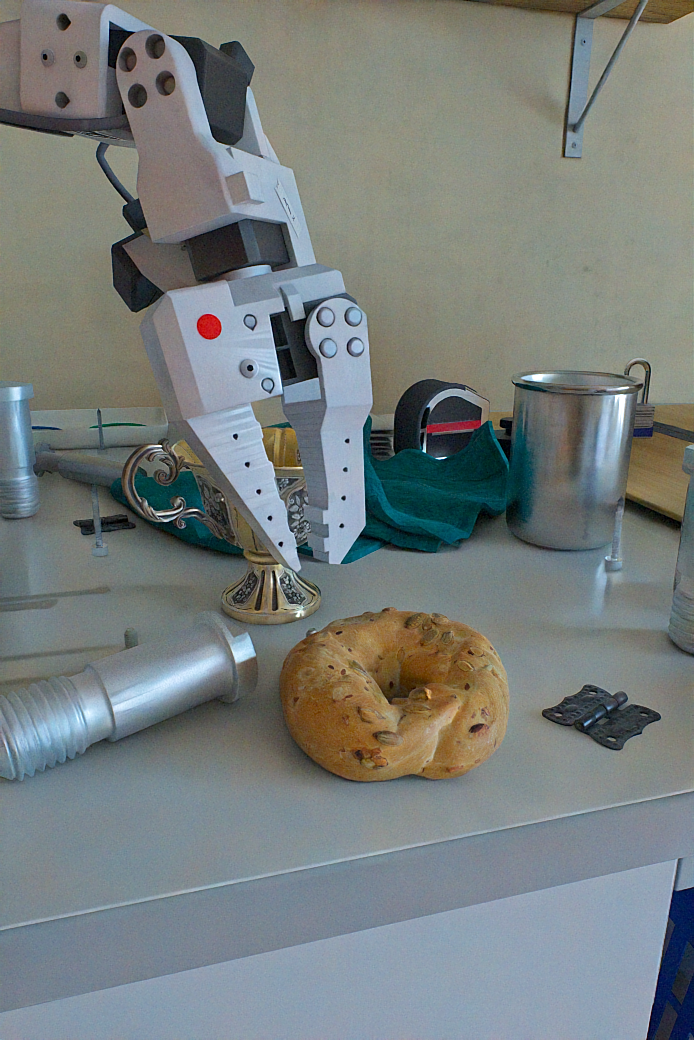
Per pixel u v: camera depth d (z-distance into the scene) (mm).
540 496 466
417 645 300
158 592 409
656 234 1027
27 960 200
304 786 253
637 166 991
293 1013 258
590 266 1014
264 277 243
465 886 236
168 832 232
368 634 302
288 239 256
